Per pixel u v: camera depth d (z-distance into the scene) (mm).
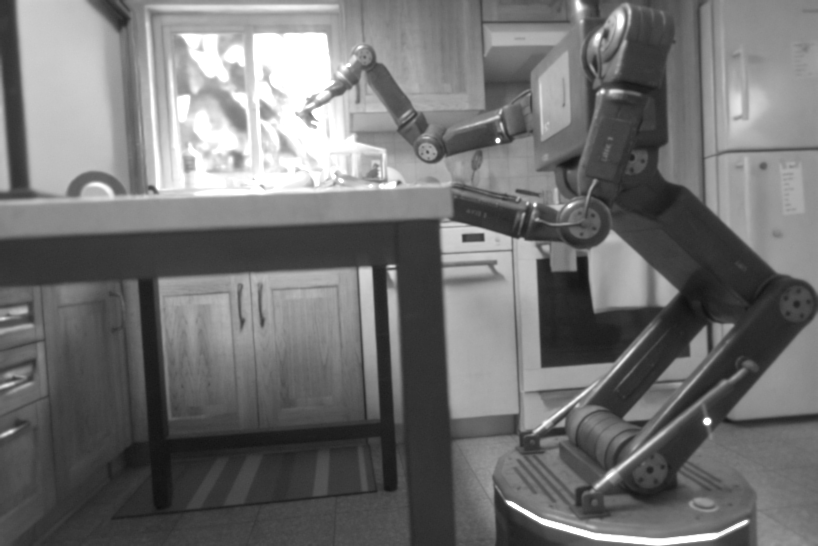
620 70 865
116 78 1566
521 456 1271
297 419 2032
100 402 1745
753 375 1029
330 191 510
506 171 2691
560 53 1074
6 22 510
